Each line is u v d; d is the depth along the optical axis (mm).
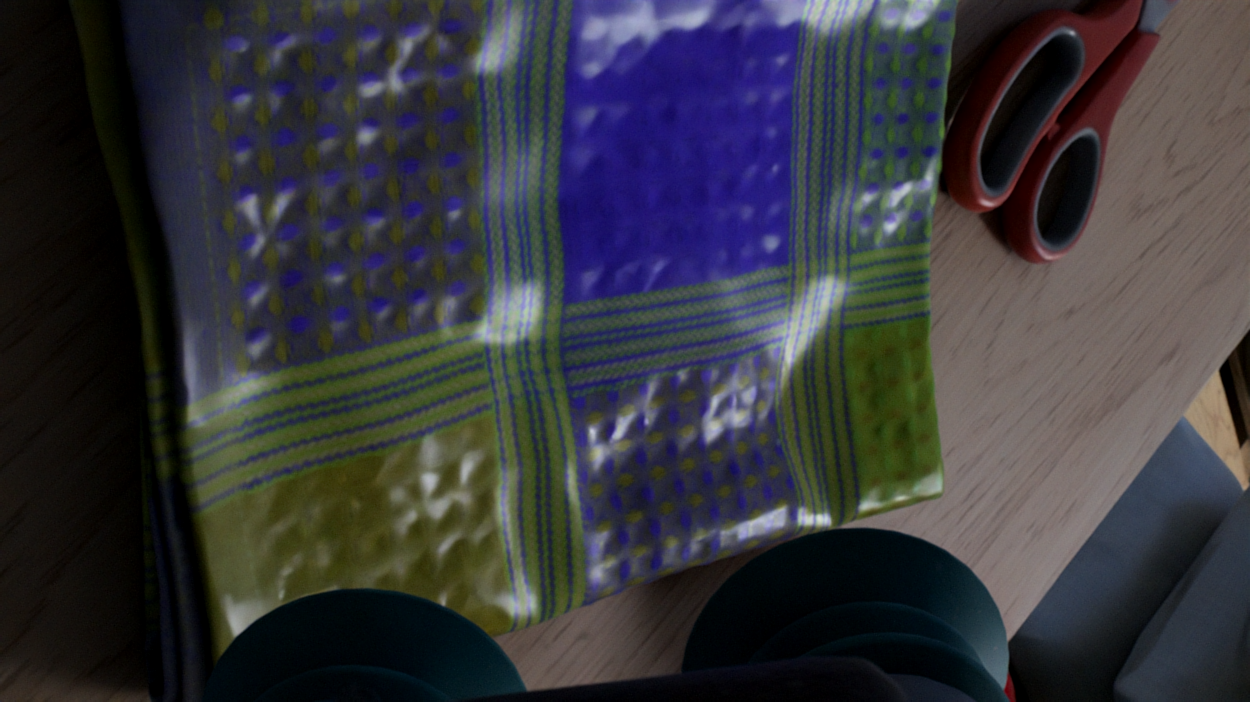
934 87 353
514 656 331
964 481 432
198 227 233
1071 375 457
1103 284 456
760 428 352
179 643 249
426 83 264
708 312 326
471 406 289
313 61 245
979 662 118
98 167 243
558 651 340
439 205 272
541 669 338
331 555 271
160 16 220
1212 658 1624
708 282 322
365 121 257
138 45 218
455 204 274
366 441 270
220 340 242
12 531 248
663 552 331
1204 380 515
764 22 314
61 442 250
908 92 351
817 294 351
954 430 423
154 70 221
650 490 327
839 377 364
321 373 262
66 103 237
